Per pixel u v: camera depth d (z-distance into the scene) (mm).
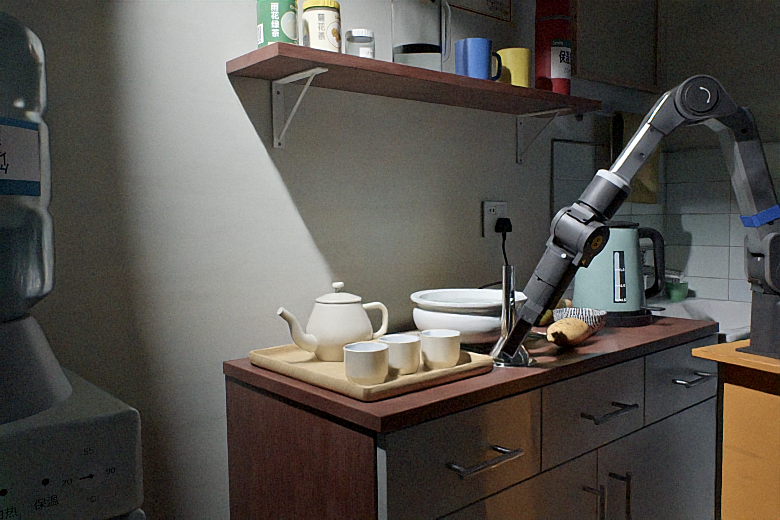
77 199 972
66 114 957
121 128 1009
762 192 951
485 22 1542
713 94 931
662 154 2110
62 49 950
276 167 1191
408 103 1394
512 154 1628
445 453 876
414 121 1408
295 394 943
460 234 1518
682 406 1328
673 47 2101
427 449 853
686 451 1349
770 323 960
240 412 1084
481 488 928
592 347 1183
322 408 893
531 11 1652
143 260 1040
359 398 860
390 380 946
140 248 1036
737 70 1959
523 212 1667
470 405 905
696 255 2076
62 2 947
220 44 1109
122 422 664
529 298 1031
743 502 992
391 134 1367
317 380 932
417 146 1417
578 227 985
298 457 955
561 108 1530
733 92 1972
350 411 844
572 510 1082
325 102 1255
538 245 1714
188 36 1072
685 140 2089
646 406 1230
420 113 1418
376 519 828
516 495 982
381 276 1366
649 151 972
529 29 1650
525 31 1640
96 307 997
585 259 997
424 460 851
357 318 1070
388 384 871
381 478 816
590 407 1104
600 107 1570
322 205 1261
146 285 1045
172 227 1069
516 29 1617
